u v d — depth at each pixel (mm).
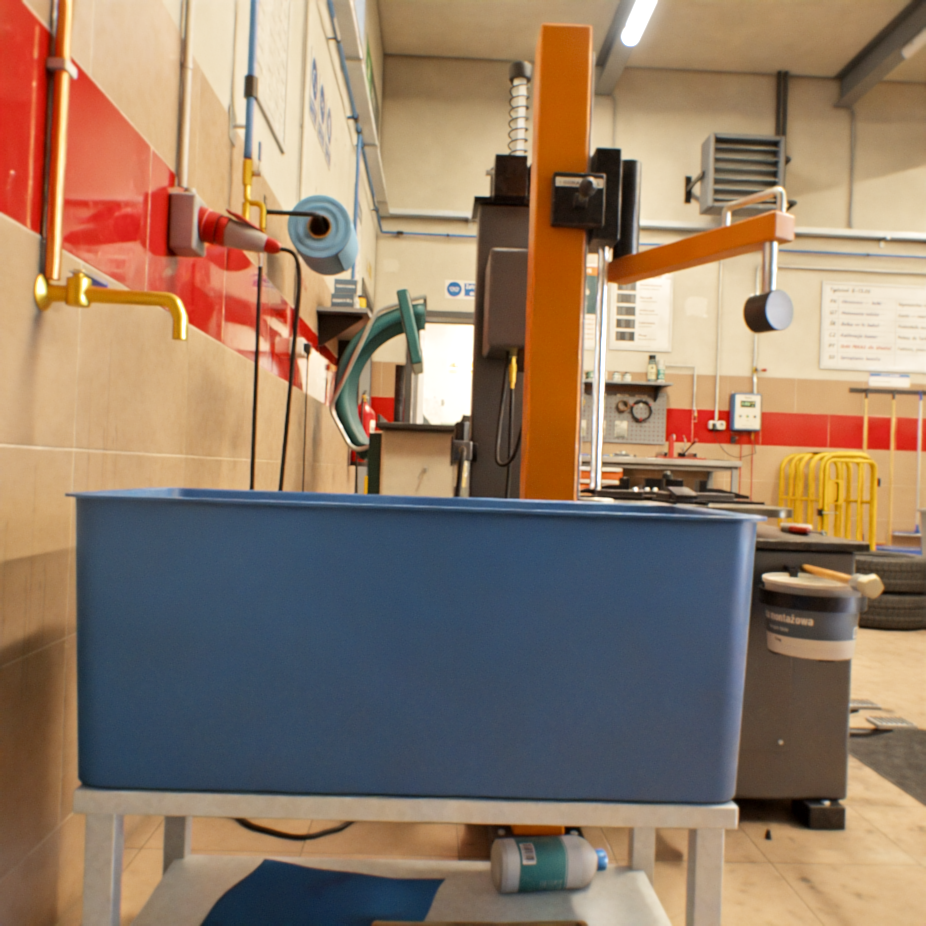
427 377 13389
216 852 1621
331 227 2771
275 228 2907
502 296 1869
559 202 1613
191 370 1984
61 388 1302
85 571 1034
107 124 1439
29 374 1198
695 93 7384
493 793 1051
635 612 1051
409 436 3358
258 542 1035
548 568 1047
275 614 1038
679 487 2007
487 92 7328
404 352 7284
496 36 6934
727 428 7359
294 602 1038
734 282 7378
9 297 1135
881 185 7427
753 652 1854
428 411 11519
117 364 1526
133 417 1617
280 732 1042
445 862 1388
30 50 1164
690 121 7380
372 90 6361
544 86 1645
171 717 1037
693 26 6665
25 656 1217
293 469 3460
